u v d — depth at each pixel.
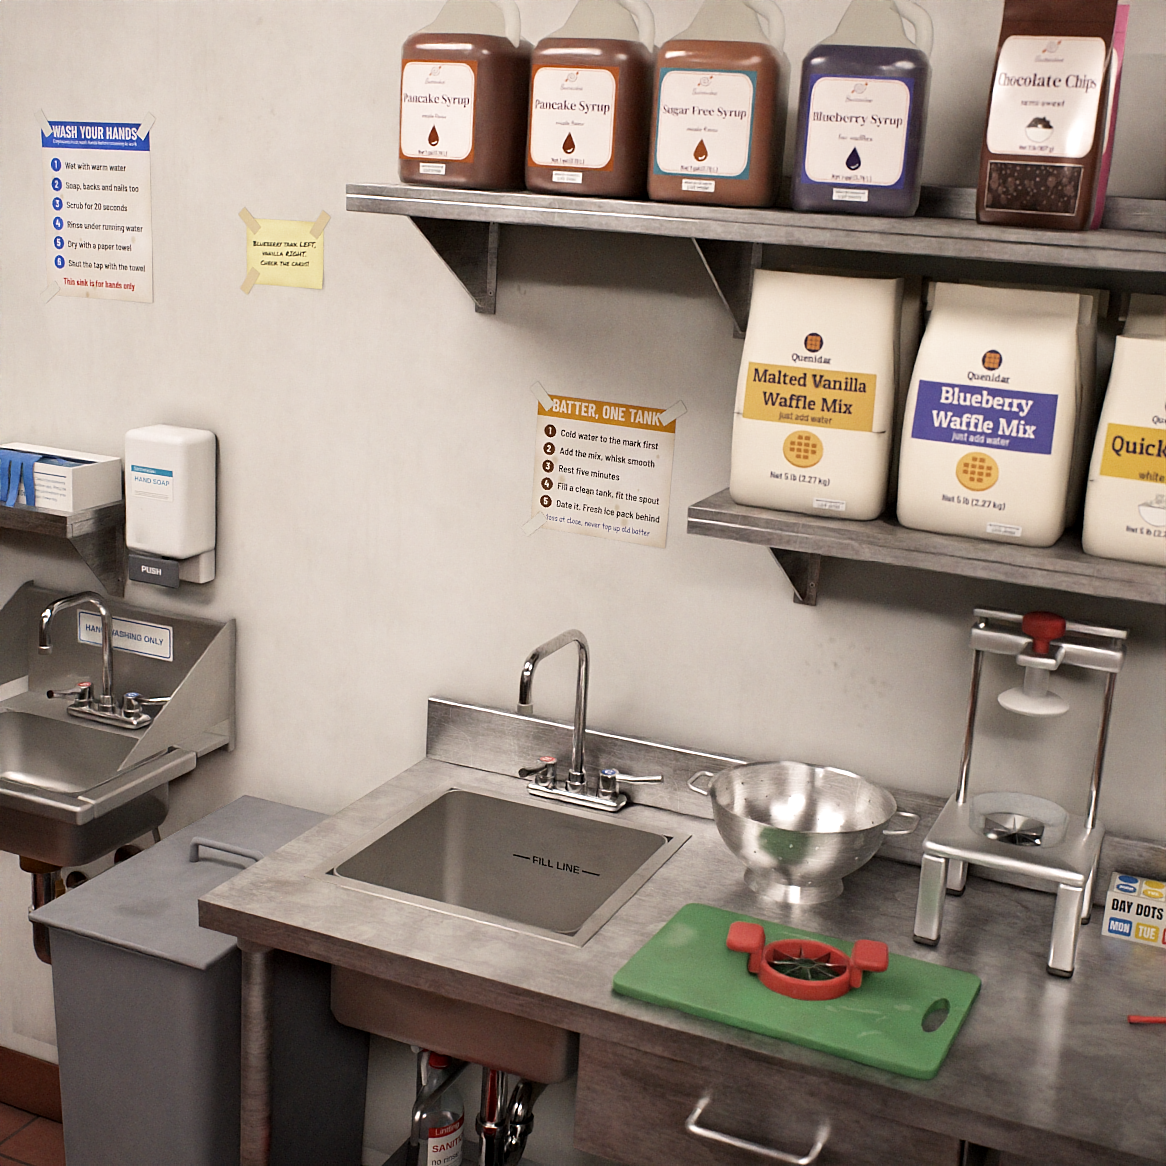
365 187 2.111
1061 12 1.812
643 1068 1.859
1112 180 2.027
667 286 2.288
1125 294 1.966
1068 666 2.171
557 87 2.052
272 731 2.725
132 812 2.591
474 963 1.935
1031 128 1.822
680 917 2.056
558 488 2.420
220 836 2.562
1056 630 1.981
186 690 2.612
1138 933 2.089
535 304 2.375
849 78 1.904
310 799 2.722
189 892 2.366
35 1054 3.108
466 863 2.479
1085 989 1.960
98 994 2.266
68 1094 2.337
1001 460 1.892
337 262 2.494
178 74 2.540
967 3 2.053
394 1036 2.159
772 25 1.978
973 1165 1.825
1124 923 2.093
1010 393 1.875
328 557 2.610
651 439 2.344
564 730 2.470
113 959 2.239
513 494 2.453
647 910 2.099
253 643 2.704
